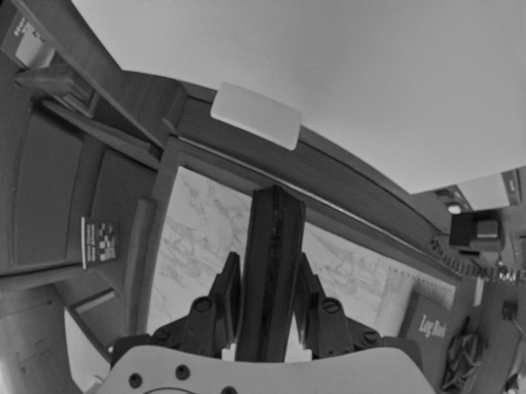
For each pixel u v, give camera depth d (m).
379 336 0.055
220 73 0.081
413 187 0.093
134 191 0.519
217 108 0.085
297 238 0.098
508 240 0.081
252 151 0.214
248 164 0.210
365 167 0.203
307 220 0.214
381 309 0.213
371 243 0.219
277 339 0.091
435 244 0.231
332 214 0.217
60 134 0.265
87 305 0.361
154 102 0.160
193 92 0.202
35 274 0.193
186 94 0.205
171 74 0.091
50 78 0.052
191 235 0.196
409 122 0.055
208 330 0.058
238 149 0.213
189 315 0.064
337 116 0.078
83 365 0.246
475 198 0.084
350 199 0.220
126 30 0.056
